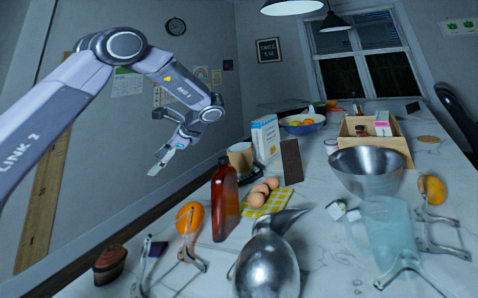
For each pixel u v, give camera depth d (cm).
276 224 55.9
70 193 164.7
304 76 349.6
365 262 49.1
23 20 165.9
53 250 149.6
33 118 26.7
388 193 67.1
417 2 323.8
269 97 359.4
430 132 120.1
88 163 178.7
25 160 25.2
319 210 67.3
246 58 397.0
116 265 51.5
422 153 97.1
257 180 88.4
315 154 107.0
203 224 66.3
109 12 228.7
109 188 185.6
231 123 337.3
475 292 41.0
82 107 30.8
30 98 28.7
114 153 196.0
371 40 332.4
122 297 46.7
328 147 100.7
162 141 236.6
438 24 303.6
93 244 166.1
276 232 52.8
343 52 341.5
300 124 137.2
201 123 50.5
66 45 189.2
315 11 374.9
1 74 152.8
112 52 35.5
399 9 327.9
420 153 97.3
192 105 48.4
